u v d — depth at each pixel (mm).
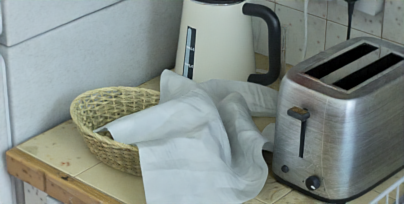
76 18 1940
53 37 1909
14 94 1879
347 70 1748
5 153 1908
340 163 1700
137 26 2078
